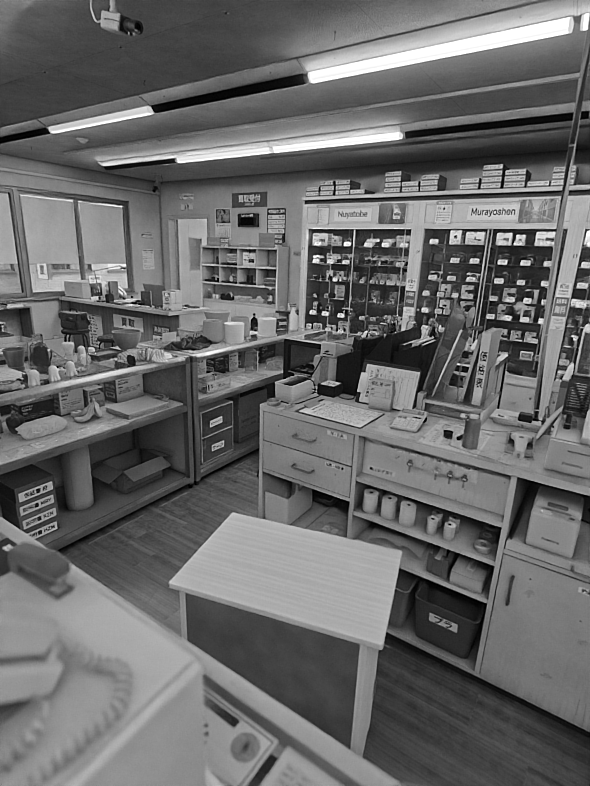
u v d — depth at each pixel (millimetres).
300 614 1192
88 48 2344
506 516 1545
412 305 4744
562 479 1432
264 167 5452
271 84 2573
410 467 1767
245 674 1286
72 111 3425
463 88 2712
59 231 5958
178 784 457
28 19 2064
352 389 2205
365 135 3686
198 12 1951
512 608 1604
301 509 2248
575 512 1499
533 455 1576
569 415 1534
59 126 3675
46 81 2839
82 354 2624
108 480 2810
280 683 1251
